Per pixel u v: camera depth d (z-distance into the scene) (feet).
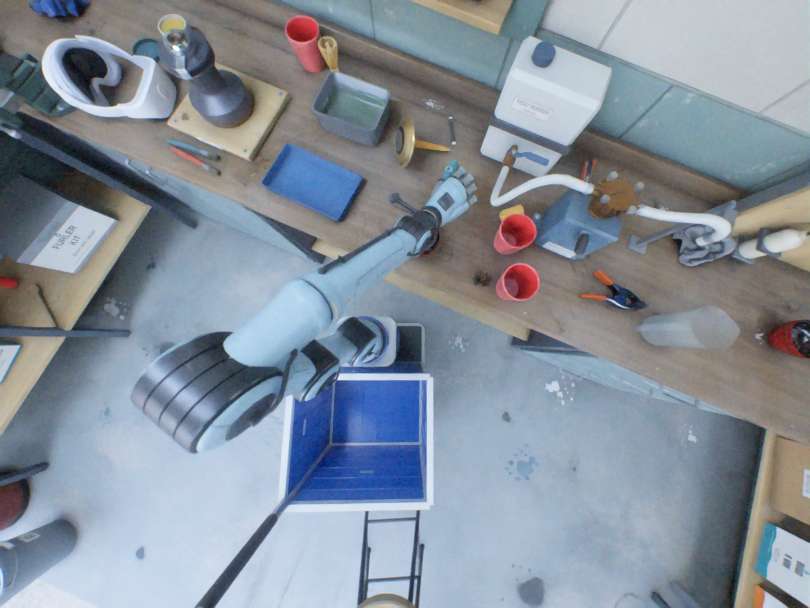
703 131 2.216
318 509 2.729
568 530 4.831
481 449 4.990
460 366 5.219
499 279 2.292
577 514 4.880
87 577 4.410
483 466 4.944
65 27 2.699
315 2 2.506
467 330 5.339
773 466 4.275
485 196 2.595
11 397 3.903
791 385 2.421
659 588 4.743
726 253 2.427
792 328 2.425
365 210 2.519
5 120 2.276
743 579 4.005
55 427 4.747
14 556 3.798
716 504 5.010
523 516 4.837
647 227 2.615
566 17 1.905
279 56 2.751
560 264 2.514
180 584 4.449
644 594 4.717
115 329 4.865
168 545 4.531
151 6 2.783
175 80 2.655
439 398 5.106
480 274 2.410
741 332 2.482
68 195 4.241
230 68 2.704
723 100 1.982
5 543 3.821
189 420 0.729
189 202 4.449
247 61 2.725
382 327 3.055
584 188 1.854
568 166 2.687
